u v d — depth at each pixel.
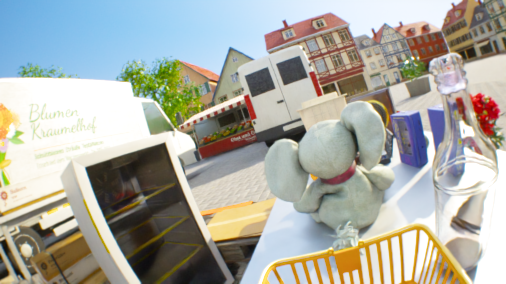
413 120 0.408
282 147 0.342
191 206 0.908
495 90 2.163
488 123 0.435
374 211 0.304
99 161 0.584
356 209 0.303
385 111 0.761
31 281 0.379
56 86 2.263
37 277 1.087
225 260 1.192
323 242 0.323
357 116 0.280
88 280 0.795
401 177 0.419
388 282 0.178
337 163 0.287
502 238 0.111
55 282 0.583
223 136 11.487
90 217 0.515
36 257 0.602
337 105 0.759
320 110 0.772
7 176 1.219
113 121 3.485
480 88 2.860
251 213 1.496
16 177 1.361
